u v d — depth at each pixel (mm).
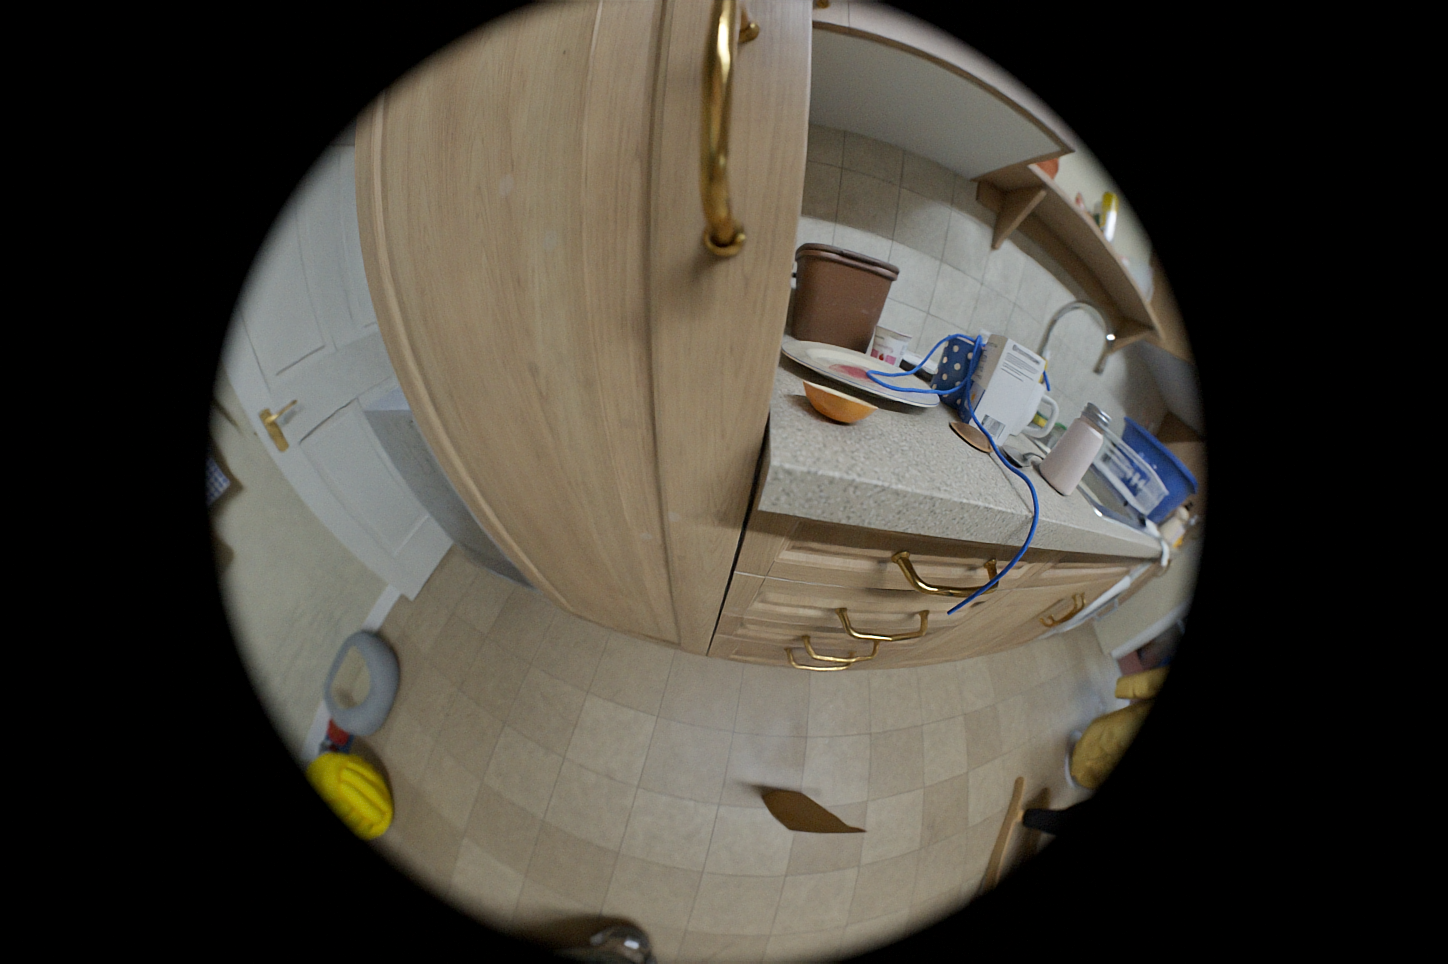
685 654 774
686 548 263
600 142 61
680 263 104
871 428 173
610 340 141
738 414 155
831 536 216
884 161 242
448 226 82
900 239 361
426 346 155
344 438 372
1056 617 291
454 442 249
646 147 66
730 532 231
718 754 516
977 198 195
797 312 420
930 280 396
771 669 737
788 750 517
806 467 130
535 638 736
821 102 153
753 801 392
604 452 199
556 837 223
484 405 192
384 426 373
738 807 378
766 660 595
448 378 178
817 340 409
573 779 395
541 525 316
